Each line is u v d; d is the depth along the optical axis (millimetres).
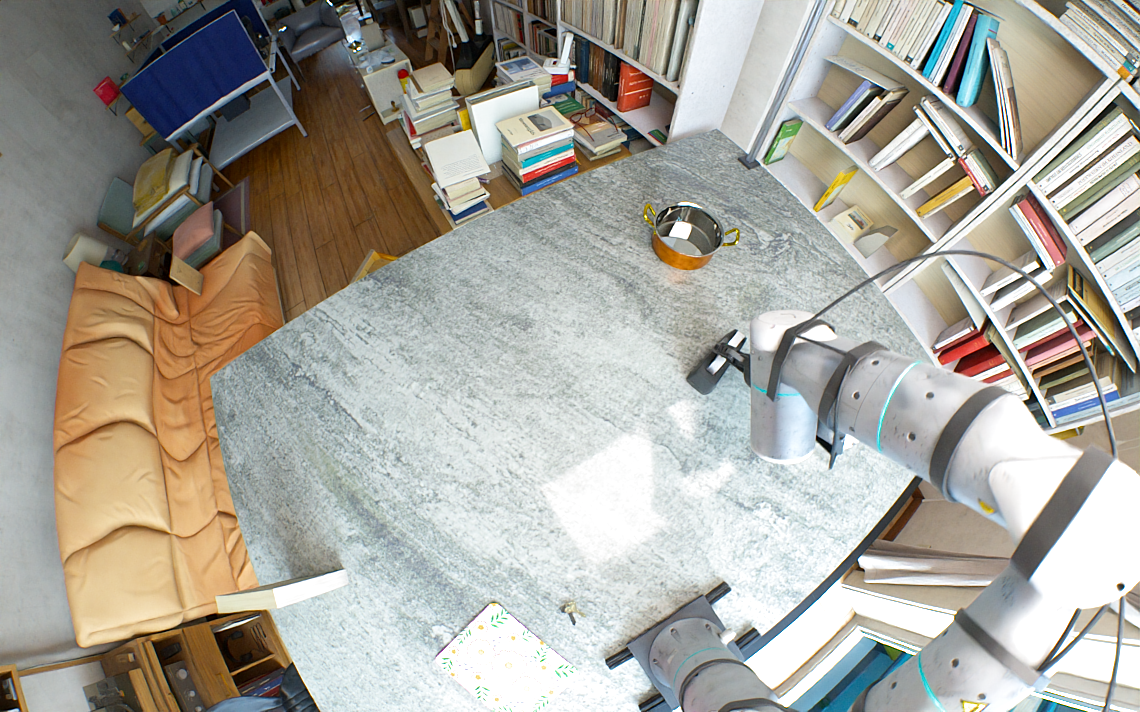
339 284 1955
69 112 985
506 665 589
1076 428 497
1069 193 363
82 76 1048
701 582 651
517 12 1919
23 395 650
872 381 288
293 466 731
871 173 880
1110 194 266
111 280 1118
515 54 2362
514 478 733
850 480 714
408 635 608
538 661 593
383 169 2315
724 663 425
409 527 693
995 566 649
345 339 850
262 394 795
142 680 504
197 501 1112
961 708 125
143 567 745
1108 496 75
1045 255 485
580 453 752
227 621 1042
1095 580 66
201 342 1408
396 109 2516
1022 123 460
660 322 861
